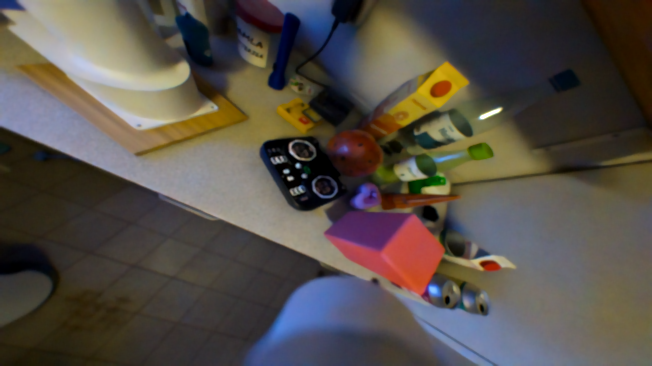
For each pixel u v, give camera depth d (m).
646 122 0.274
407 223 0.170
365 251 0.169
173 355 0.739
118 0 0.128
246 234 1.017
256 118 0.329
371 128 0.395
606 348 0.220
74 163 0.790
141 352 0.703
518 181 0.451
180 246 0.865
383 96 0.417
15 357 0.580
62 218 0.722
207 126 0.272
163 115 0.232
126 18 0.138
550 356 0.243
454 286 0.273
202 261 0.885
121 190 0.833
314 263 1.146
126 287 0.741
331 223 0.329
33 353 0.597
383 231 0.174
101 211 0.780
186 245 0.877
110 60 0.160
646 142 0.295
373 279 0.116
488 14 0.241
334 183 0.316
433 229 0.346
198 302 0.828
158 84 0.192
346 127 0.441
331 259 0.305
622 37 0.168
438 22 0.268
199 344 0.784
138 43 0.157
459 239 0.339
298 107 0.371
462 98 0.350
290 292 1.024
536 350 0.254
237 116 0.301
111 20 0.133
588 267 0.275
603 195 0.321
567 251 0.303
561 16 0.219
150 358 0.708
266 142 0.269
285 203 0.300
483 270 0.339
